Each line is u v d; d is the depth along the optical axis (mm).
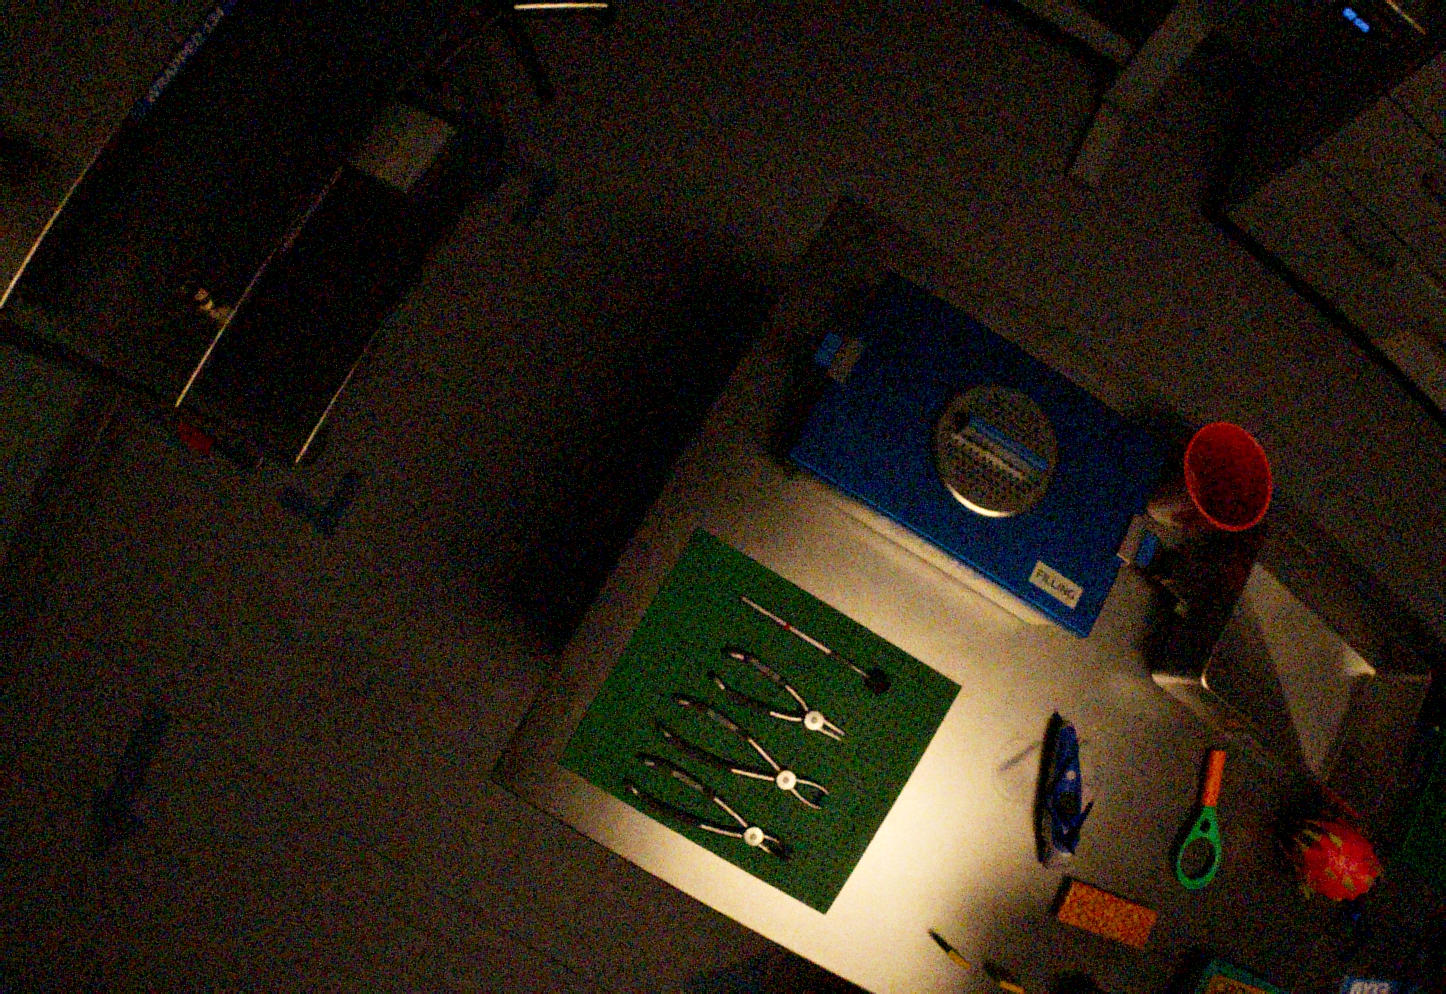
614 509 1583
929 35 1630
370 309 1459
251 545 1584
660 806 674
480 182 1469
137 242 1043
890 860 684
